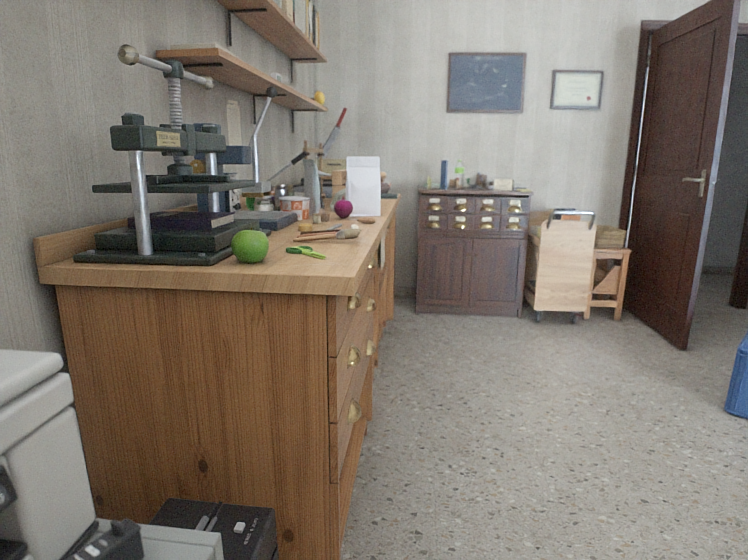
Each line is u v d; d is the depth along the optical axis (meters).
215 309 0.967
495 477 1.662
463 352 2.762
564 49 3.300
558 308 3.163
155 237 1.027
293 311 0.951
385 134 3.567
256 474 1.056
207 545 0.470
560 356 2.708
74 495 0.444
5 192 0.892
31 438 0.394
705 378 2.420
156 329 0.992
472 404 2.170
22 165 0.930
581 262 3.074
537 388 2.324
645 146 3.303
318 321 0.951
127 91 1.271
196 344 0.991
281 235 1.370
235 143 2.057
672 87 2.943
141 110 1.342
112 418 1.060
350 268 0.964
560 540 1.372
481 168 3.559
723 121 2.454
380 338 2.969
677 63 2.881
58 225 1.039
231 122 2.003
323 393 0.989
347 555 1.321
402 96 3.489
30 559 0.385
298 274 0.912
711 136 2.521
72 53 1.052
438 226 3.246
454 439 1.894
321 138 3.621
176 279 0.938
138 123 0.927
